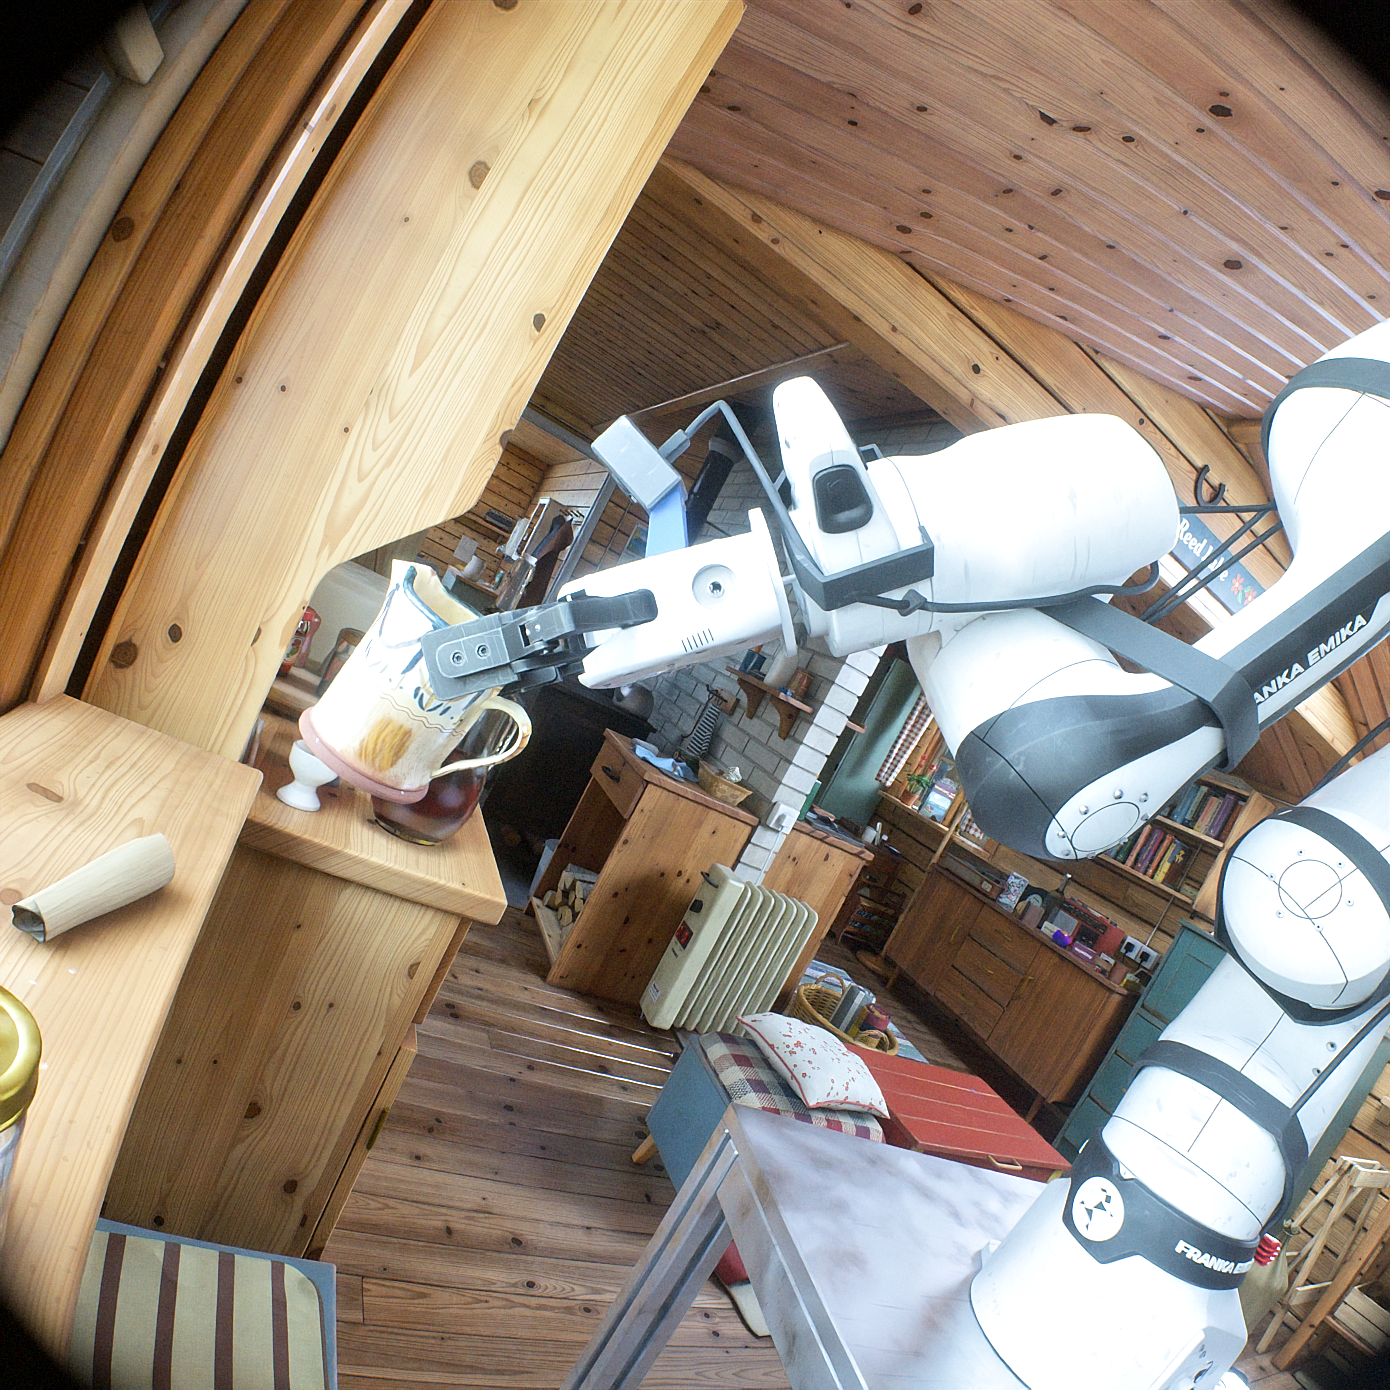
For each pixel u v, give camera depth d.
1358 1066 0.438
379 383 0.607
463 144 0.582
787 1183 0.534
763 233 1.442
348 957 0.714
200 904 0.401
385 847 0.724
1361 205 0.931
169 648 0.598
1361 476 0.336
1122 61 0.828
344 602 1.138
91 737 0.502
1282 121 0.831
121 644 0.583
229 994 0.681
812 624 0.378
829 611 0.368
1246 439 2.014
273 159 0.474
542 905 2.894
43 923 0.299
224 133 0.426
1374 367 0.343
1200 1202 0.419
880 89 1.021
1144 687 0.352
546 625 0.329
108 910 0.343
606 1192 1.716
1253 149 0.909
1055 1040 3.366
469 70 0.567
